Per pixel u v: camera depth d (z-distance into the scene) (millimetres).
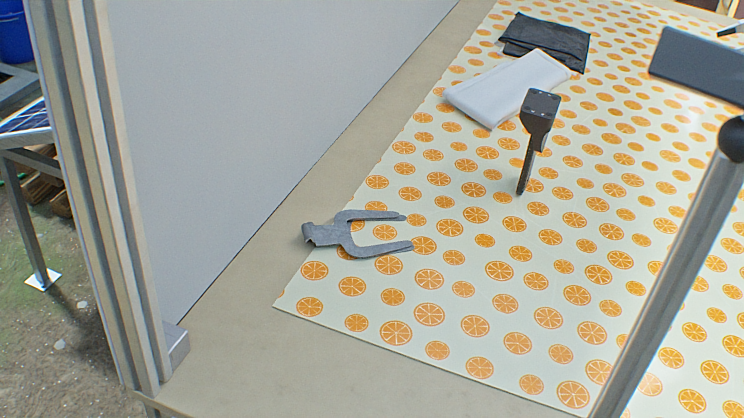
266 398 736
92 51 484
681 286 416
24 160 1626
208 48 691
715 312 895
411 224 989
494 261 941
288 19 844
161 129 656
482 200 1050
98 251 592
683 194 1113
